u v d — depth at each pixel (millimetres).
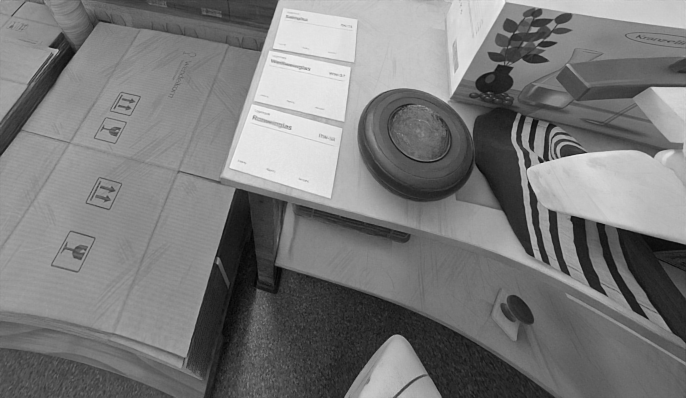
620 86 392
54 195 936
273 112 633
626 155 387
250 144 597
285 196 552
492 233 512
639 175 380
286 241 991
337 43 729
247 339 1097
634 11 475
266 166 574
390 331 1108
